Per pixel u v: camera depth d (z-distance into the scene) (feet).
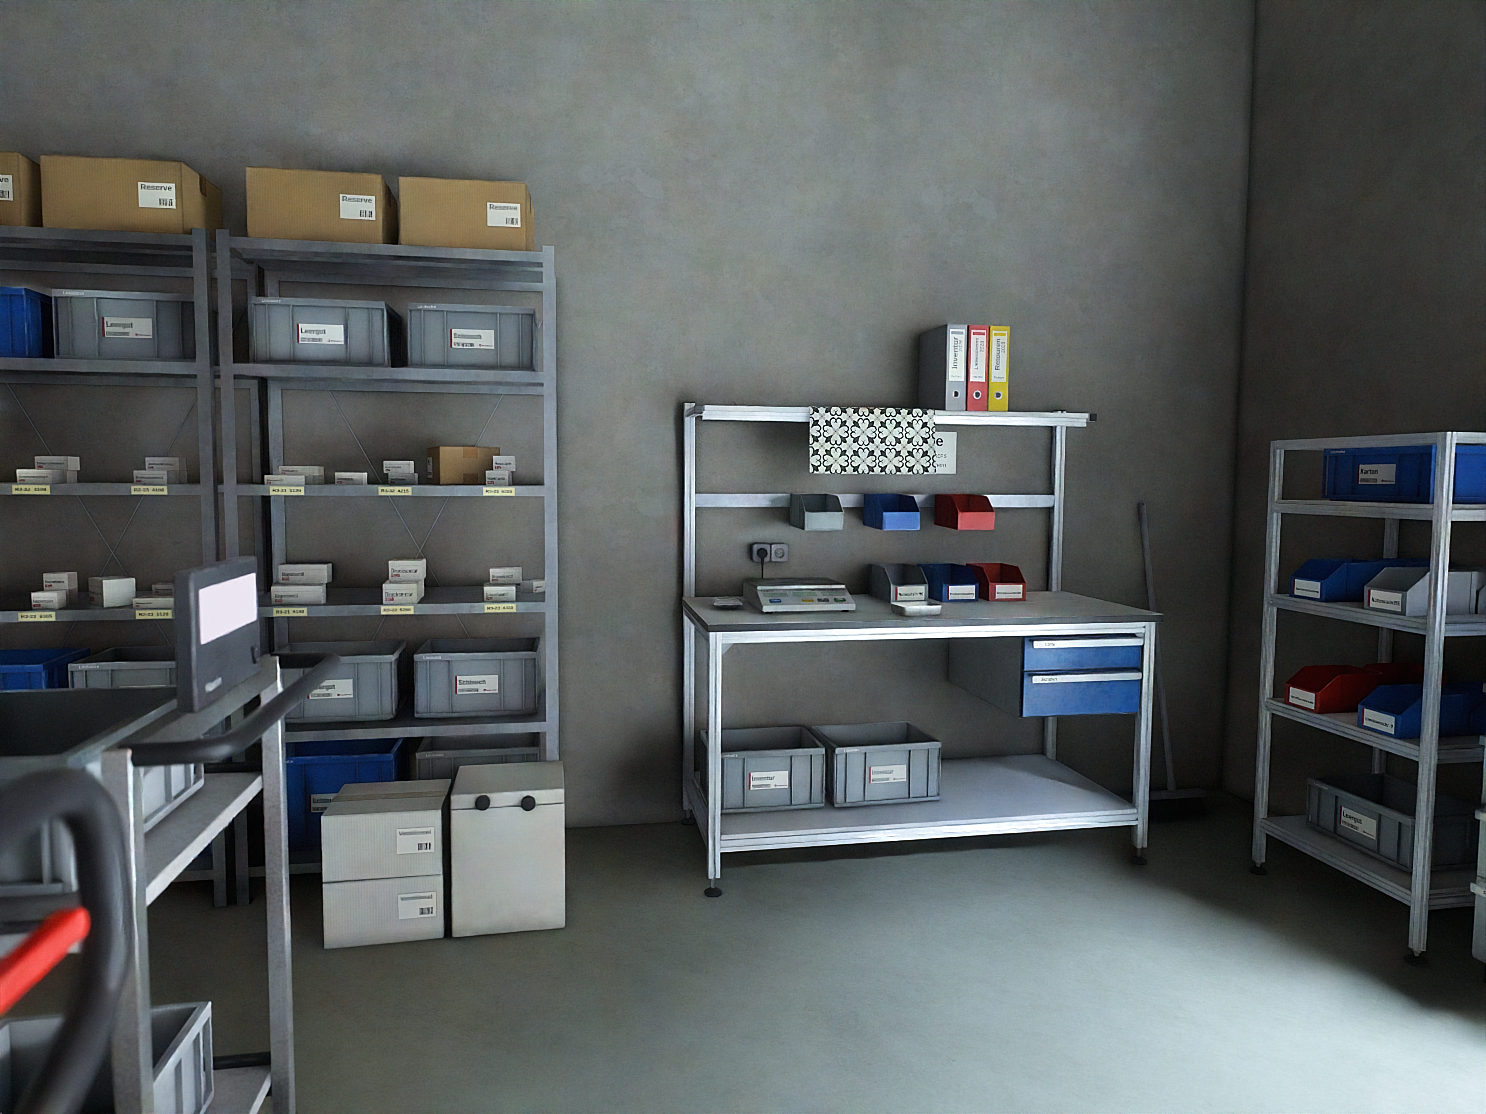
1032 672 10.690
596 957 8.847
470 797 9.138
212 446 9.533
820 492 12.416
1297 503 10.209
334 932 8.968
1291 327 12.457
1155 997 8.227
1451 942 9.248
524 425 11.666
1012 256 12.676
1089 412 13.038
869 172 12.239
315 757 10.204
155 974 8.493
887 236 12.342
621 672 12.099
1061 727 13.293
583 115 11.540
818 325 12.256
